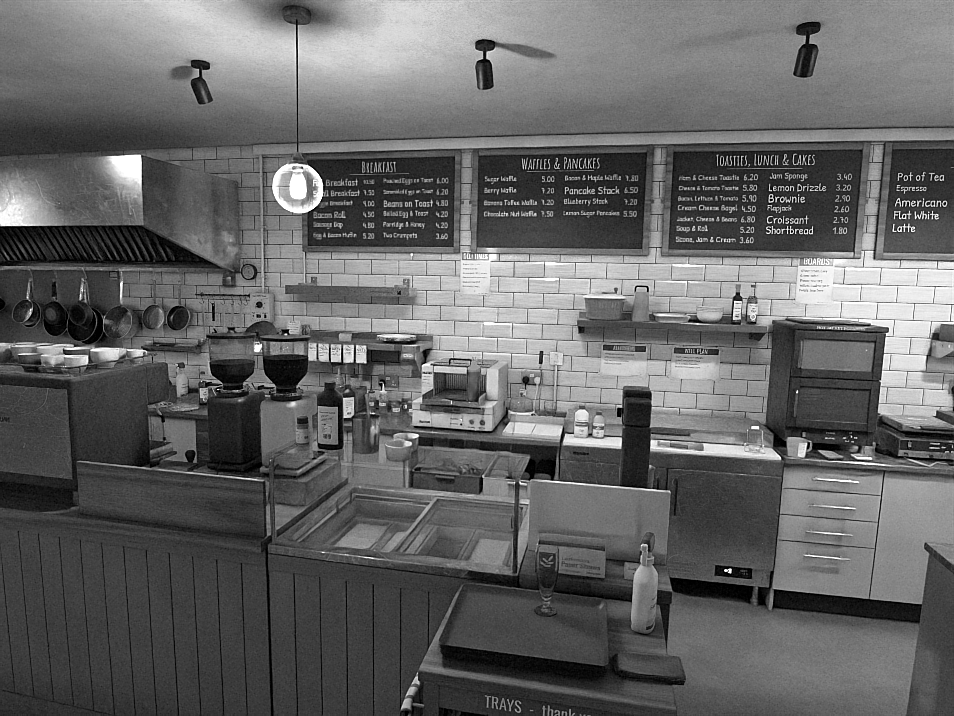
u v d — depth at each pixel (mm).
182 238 3865
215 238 4194
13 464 2276
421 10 2132
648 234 3839
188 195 3899
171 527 2114
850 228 3599
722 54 2466
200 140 4226
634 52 2474
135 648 2224
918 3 1959
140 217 3529
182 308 4601
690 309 3859
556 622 1604
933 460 3221
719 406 3891
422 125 3726
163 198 3679
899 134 3461
